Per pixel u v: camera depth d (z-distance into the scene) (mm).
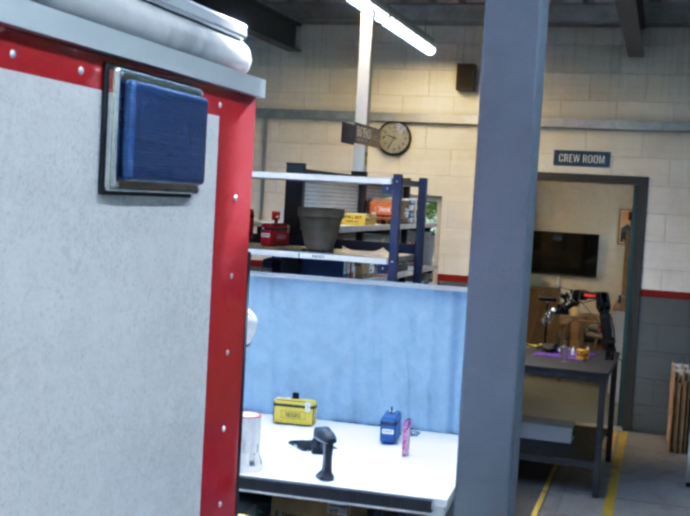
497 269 2277
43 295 1072
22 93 1013
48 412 1096
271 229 5561
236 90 1479
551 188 13303
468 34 9165
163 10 1301
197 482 1471
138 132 1174
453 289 4967
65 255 1106
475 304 2294
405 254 5559
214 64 1393
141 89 1174
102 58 1149
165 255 1327
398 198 5084
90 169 1141
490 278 2282
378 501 3939
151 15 1253
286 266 5916
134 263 1251
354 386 5146
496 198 2272
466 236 9238
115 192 1188
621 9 6751
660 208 8774
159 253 1311
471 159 9200
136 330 1268
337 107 9522
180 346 1388
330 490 3986
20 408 1047
